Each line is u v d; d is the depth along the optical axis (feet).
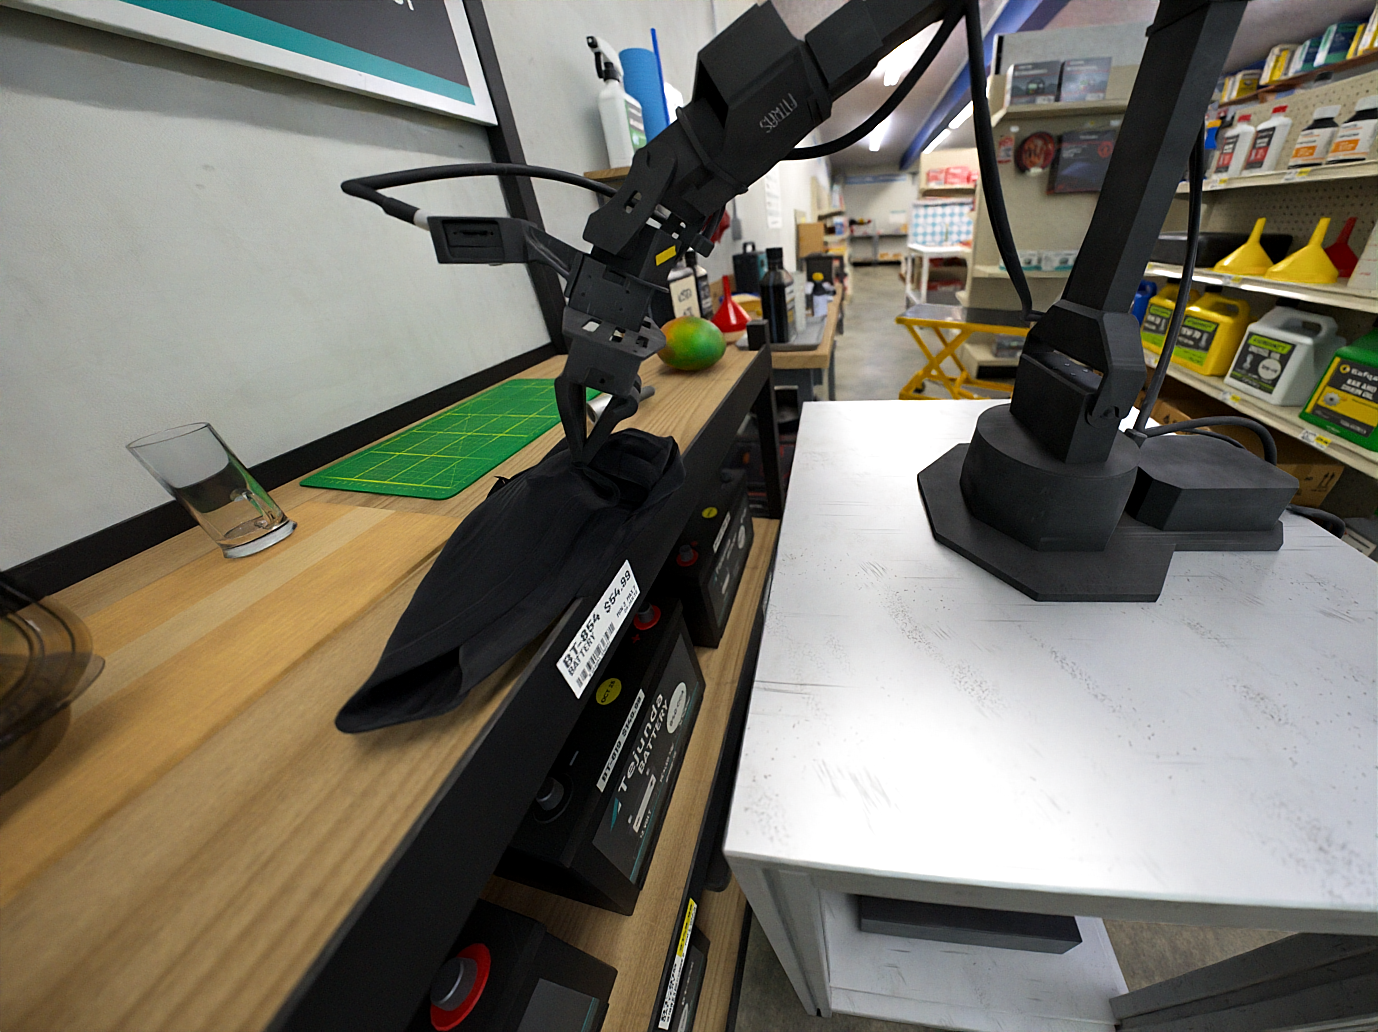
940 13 0.667
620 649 1.300
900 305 18.005
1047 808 0.528
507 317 2.145
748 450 5.204
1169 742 0.582
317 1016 0.315
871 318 15.888
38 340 0.802
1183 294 0.950
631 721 1.129
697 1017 1.570
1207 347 4.078
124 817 0.443
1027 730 0.620
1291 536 0.933
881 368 10.440
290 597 0.758
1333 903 0.416
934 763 0.591
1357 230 3.448
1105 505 0.857
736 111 0.602
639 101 2.905
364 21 1.322
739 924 1.821
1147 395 0.983
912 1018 1.524
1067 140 7.672
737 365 2.035
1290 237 3.928
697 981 1.600
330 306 1.356
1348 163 2.828
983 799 0.545
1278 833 0.475
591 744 1.037
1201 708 0.620
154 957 0.343
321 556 0.869
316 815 0.449
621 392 0.654
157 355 0.973
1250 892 0.433
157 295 0.971
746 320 3.953
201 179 1.039
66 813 0.437
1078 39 7.207
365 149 1.442
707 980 1.663
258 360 1.172
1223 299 3.989
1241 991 1.001
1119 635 0.752
